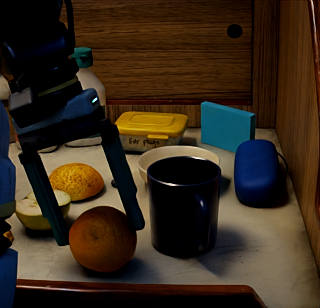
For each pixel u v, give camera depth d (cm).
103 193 84.4
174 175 73.2
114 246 62.9
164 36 103.0
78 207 80.7
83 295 57.6
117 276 65.8
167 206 67.0
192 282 64.6
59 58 58.6
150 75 105.7
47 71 58.0
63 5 101.9
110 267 63.8
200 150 88.9
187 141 101.4
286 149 92.5
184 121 96.8
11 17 56.2
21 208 72.9
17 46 57.5
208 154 87.9
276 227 74.9
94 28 103.1
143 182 87.4
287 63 91.0
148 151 88.3
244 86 105.4
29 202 74.3
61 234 65.7
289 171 89.2
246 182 79.2
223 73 104.8
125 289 57.5
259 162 83.1
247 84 105.2
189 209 66.6
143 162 87.1
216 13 101.0
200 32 102.4
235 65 104.1
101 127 60.9
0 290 20.6
